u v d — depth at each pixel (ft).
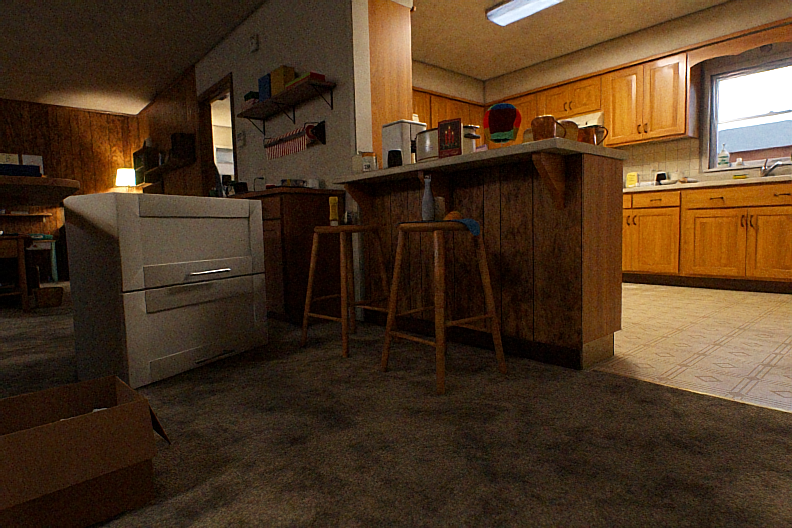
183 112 17.669
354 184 8.934
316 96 10.473
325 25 9.996
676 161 14.885
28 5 11.860
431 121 17.258
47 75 17.037
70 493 3.025
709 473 3.542
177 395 5.562
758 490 3.302
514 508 3.167
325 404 5.153
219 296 7.009
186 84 17.171
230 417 4.861
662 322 8.829
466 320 5.696
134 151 21.504
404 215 8.552
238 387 5.797
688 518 3.013
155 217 6.069
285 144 10.855
